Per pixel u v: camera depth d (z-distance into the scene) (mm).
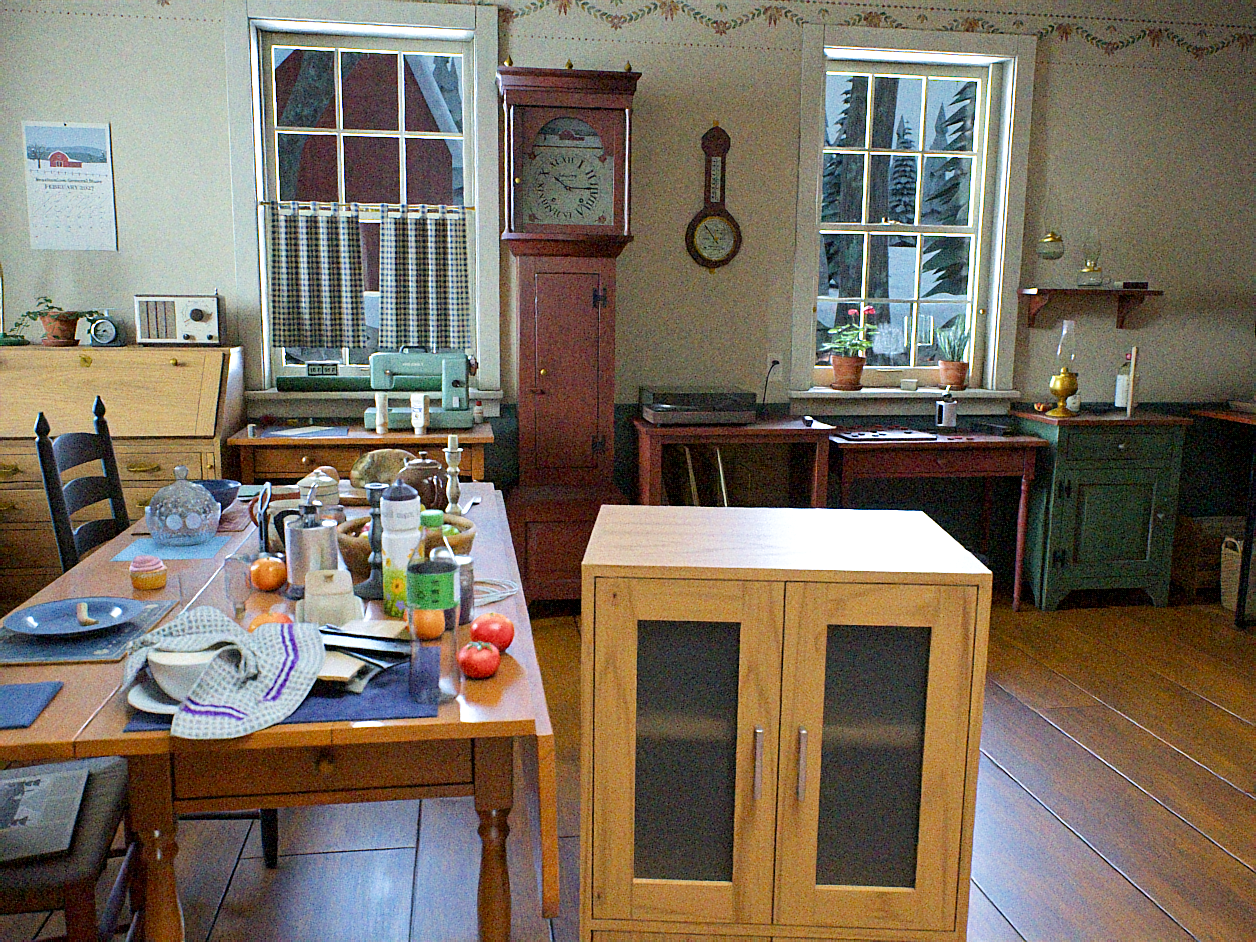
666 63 4242
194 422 3714
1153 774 2926
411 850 2477
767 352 4499
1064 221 4609
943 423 4473
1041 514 4450
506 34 4131
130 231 4038
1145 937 2175
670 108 4272
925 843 1634
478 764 1446
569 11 4153
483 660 1455
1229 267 4764
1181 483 4900
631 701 1615
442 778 1445
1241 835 2597
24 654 1534
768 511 1987
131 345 4006
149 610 1749
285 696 1356
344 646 1458
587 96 3930
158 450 3673
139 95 3966
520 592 1979
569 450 4180
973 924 2213
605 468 4214
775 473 4545
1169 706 3420
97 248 4024
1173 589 4808
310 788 1419
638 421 4222
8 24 3862
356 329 4266
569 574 4217
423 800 2720
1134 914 2256
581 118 3968
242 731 1279
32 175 3949
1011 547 4697
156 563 1893
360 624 1591
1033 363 4694
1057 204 4591
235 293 4132
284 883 2331
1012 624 4259
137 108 3972
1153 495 4434
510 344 4327
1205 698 3493
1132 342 4750
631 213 4317
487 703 1385
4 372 3712
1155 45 4543
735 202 4374
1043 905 2285
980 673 1587
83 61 3919
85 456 2495
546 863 1373
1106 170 4600
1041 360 4698
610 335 4131
